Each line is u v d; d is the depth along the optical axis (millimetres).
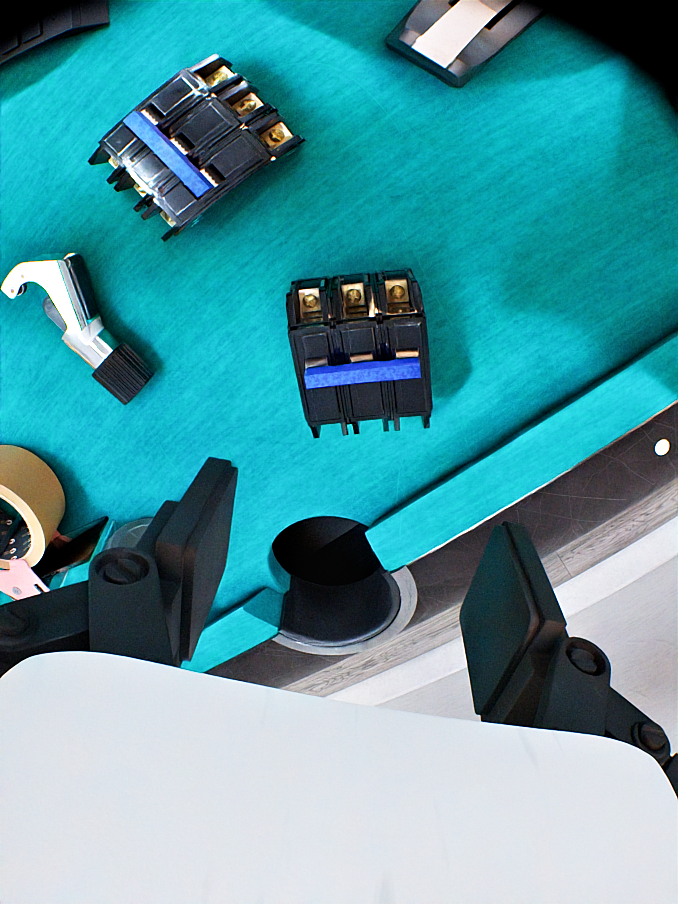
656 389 287
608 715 84
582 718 75
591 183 236
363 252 294
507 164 241
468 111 221
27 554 416
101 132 239
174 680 62
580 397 309
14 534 446
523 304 304
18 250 293
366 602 493
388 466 400
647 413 300
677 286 268
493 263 288
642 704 1087
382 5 174
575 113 204
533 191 250
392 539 394
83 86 213
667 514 1288
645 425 306
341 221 282
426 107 223
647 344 304
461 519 376
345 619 492
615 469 333
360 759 55
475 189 256
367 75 212
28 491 386
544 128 218
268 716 59
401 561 408
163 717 56
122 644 74
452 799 51
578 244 268
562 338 315
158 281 314
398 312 266
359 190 267
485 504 366
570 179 238
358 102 226
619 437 317
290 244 294
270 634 479
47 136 236
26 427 396
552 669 87
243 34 194
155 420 387
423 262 295
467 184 255
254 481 419
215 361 353
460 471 369
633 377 285
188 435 395
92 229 287
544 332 314
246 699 61
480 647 118
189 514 101
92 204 275
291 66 211
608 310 294
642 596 1265
